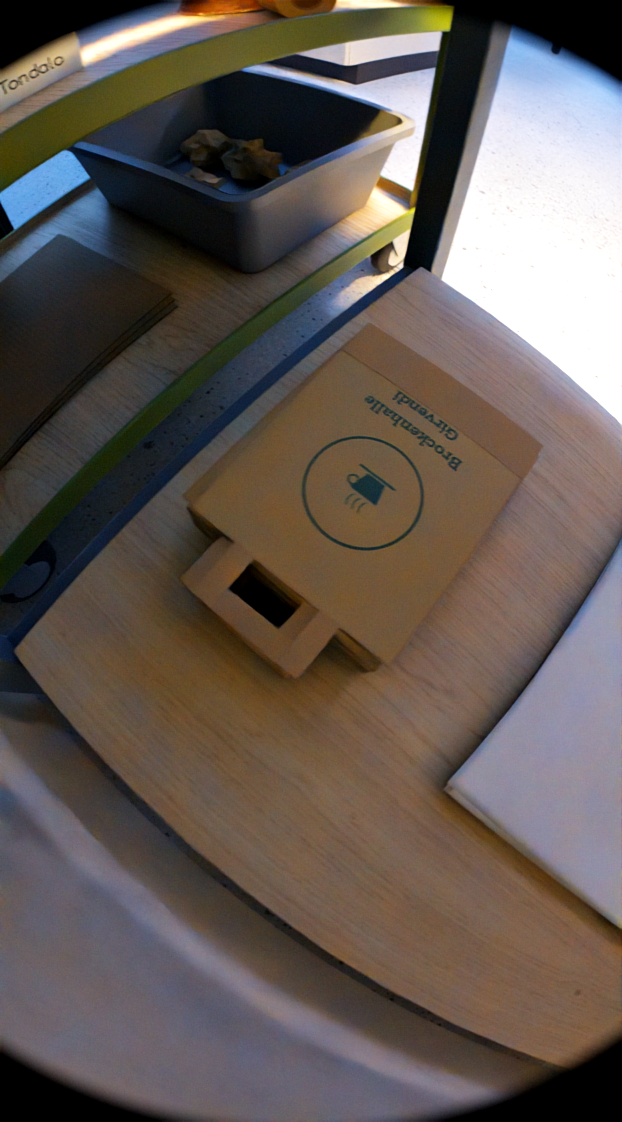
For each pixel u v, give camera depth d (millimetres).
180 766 398
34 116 178
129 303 583
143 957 311
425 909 366
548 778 382
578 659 407
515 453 392
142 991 266
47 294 593
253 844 383
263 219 493
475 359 493
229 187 656
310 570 369
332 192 541
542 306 786
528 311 781
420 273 523
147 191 534
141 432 550
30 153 200
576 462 466
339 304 773
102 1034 192
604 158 983
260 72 535
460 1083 335
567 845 366
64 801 455
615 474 464
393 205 650
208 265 612
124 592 433
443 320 505
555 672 405
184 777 396
